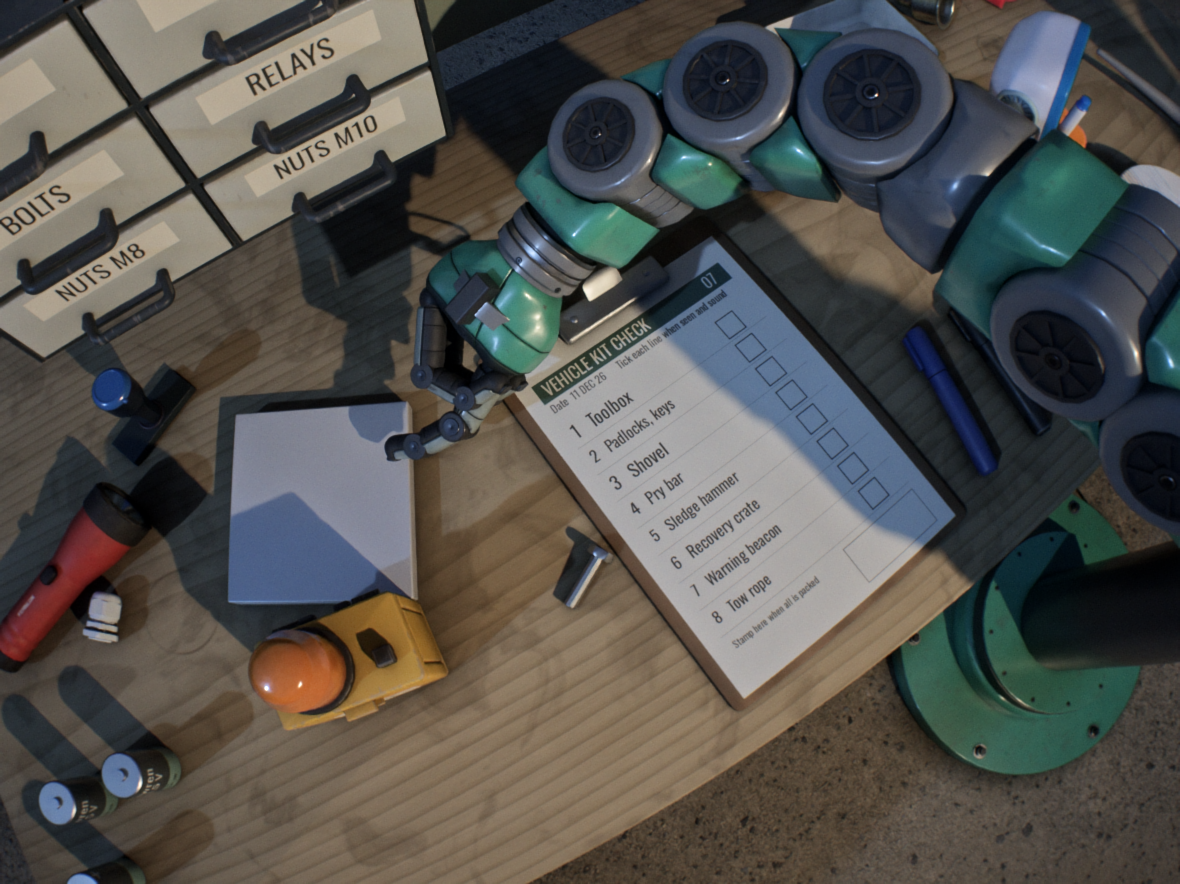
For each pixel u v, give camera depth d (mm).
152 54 319
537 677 491
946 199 303
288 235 660
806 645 477
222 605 528
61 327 428
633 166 395
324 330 617
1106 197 273
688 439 548
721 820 1074
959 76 677
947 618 1128
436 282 477
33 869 442
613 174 401
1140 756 993
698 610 496
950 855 989
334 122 385
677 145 386
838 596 488
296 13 345
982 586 1080
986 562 487
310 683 367
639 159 393
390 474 542
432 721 483
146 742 486
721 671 477
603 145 404
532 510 541
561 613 508
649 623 499
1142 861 903
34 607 498
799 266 603
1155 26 697
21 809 464
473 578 524
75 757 482
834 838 1035
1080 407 283
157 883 439
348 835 452
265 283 642
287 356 610
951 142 301
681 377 568
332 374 600
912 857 999
